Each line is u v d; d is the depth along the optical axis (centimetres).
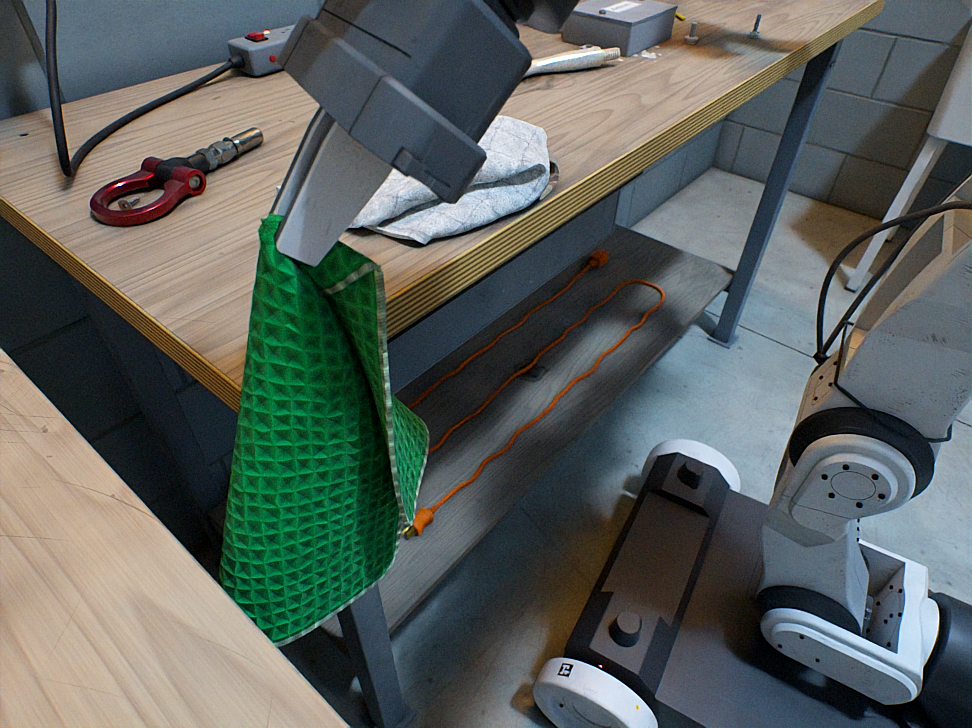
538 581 126.5
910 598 88.3
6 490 35.8
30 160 62.9
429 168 22.1
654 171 224.2
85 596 31.2
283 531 33.7
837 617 86.7
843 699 94.8
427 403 132.6
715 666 98.1
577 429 127.7
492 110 24.0
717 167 268.6
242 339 42.9
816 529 74.7
